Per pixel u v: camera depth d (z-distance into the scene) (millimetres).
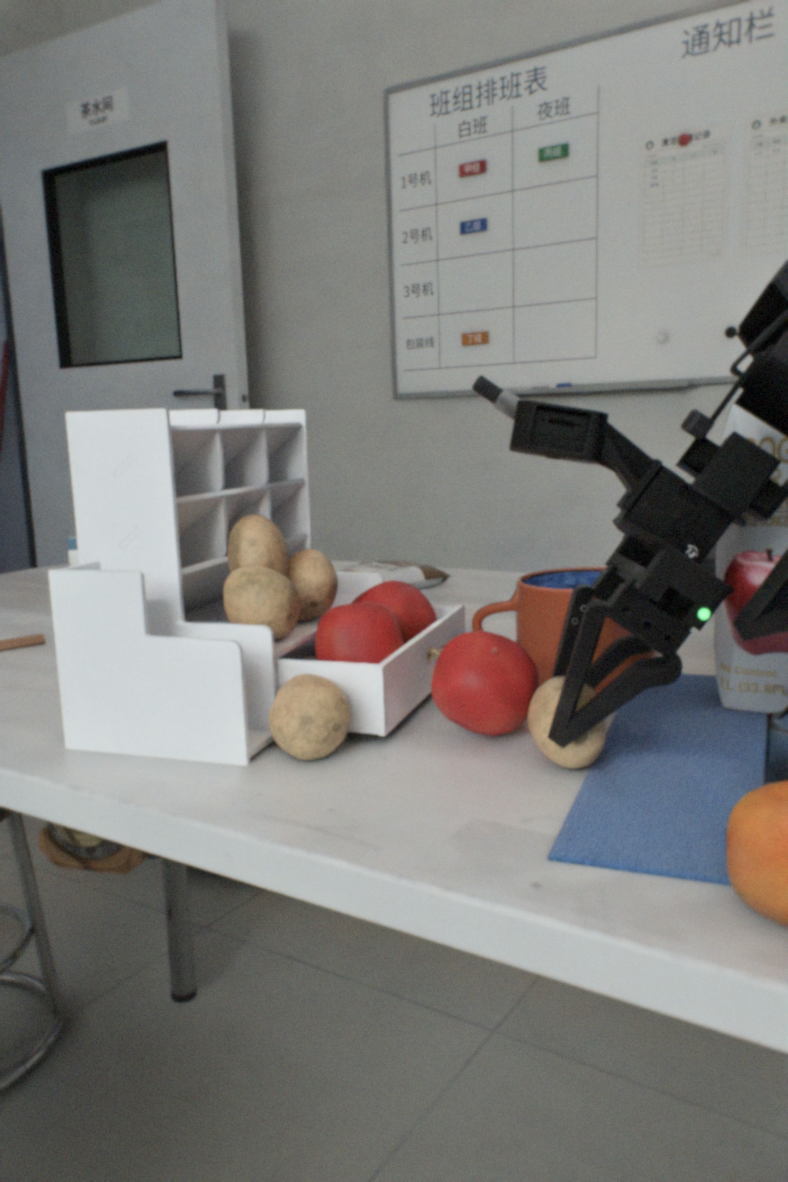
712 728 567
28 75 2894
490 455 2614
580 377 2423
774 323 497
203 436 607
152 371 2836
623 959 343
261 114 2843
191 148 2624
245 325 3009
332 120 2713
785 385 470
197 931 1754
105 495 576
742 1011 322
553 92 2342
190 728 539
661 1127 1238
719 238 2188
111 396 2941
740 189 2148
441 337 2621
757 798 357
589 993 1528
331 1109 1289
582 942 351
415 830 440
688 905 366
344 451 2880
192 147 2621
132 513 572
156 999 1549
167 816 469
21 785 532
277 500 737
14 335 3186
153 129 2681
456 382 2619
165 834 471
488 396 496
